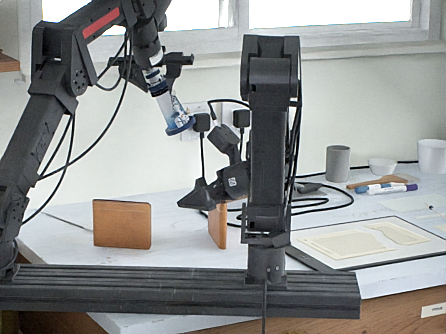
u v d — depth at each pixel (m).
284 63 1.676
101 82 2.407
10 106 2.339
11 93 2.330
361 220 2.349
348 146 2.735
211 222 2.245
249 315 1.878
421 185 2.618
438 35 2.796
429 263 2.124
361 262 2.110
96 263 2.118
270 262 1.872
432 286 2.139
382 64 2.695
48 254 2.165
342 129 2.711
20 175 1.907
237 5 2.546
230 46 2.562
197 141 2.555
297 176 2.661
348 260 2.120
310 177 2.671
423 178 2.675
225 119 2.556
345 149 2.643
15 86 2.329
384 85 2.718
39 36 1.958
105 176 2.489
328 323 2.059
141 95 2.457
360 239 2.232
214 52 2.551
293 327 2.028
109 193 2.507
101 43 2.435
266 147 1.765
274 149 1.767
